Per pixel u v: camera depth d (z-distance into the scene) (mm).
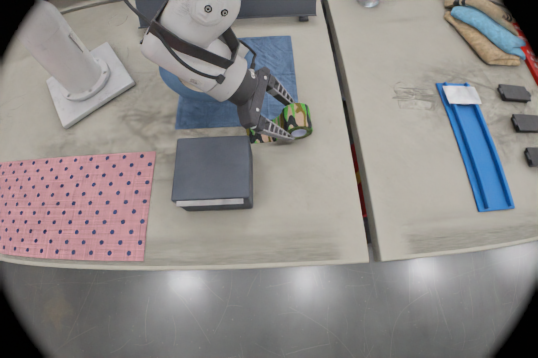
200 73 309
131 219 439
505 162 465
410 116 506
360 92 530
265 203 446
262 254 415
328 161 473
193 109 521
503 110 511
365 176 467
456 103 499
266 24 612
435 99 521
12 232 431
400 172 462
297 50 577
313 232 426
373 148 481
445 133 491
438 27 608
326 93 530
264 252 416
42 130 517
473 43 566
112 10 662
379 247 416
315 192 452
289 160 476
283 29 604
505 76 549
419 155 474
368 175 461
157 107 527
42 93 558
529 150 456
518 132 490
